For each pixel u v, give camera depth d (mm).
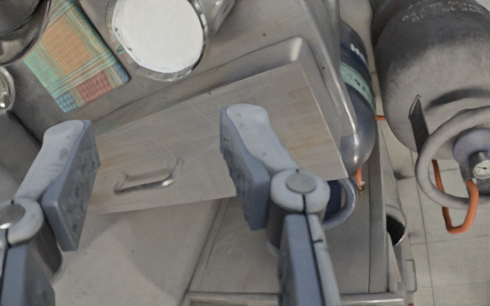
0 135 560
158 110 355
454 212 1518
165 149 394
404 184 1492
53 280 59
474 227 1548
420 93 576
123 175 451
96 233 731
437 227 1629
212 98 321
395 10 741
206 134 358
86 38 394
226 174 394
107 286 721
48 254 57
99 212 570
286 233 55
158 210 923
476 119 420
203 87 354
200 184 422
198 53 241
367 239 769
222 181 406
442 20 565
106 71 429
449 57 522
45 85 477
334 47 437
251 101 311
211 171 398
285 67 276
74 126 81
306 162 345
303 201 59
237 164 76
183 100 336
